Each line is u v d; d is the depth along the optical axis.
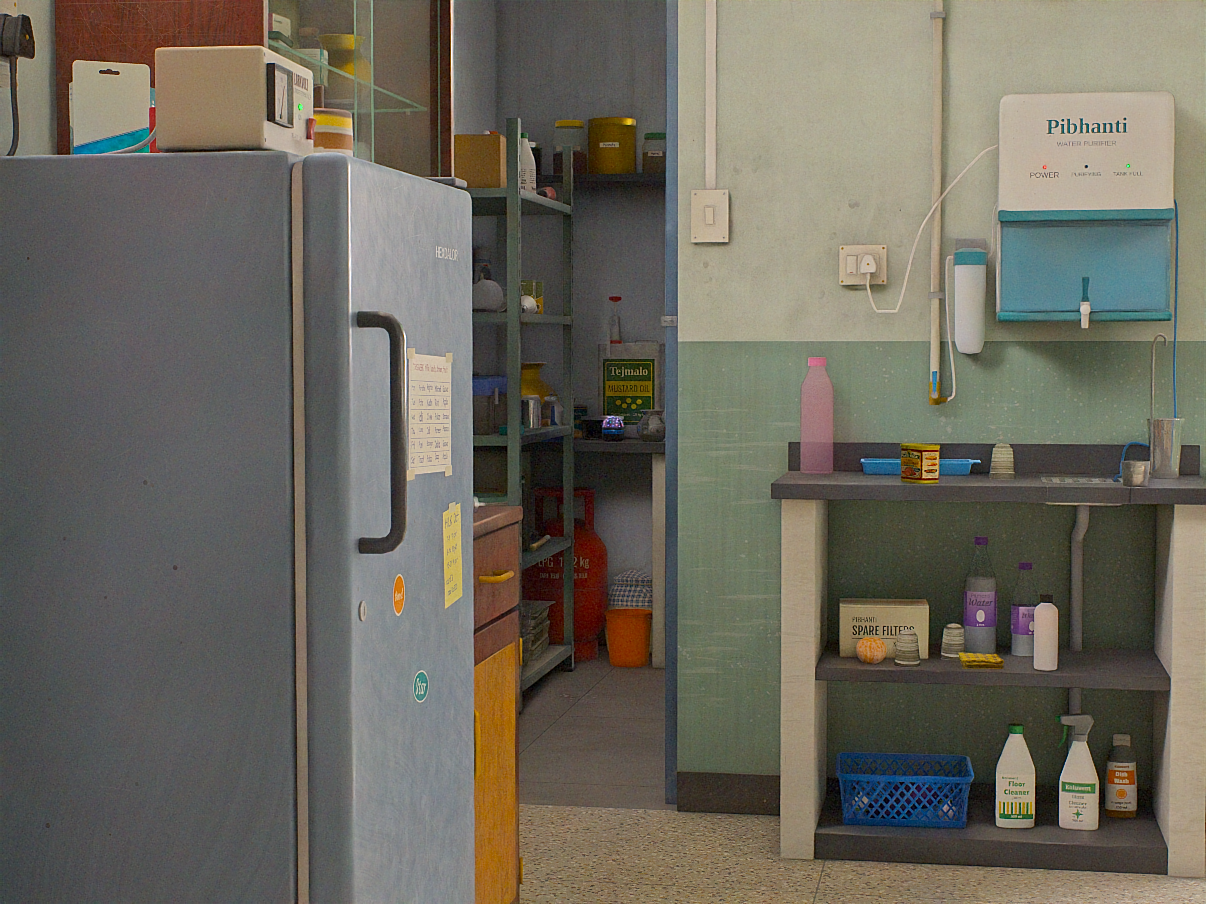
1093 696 4.676
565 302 6.907
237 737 2.104
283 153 2.061
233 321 2.080
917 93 4.673
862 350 4.729
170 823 2.123
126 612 2.119
